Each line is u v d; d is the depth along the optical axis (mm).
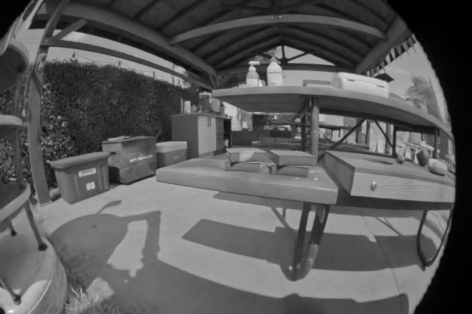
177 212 1192
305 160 373
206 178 416
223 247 803
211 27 2070
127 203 1330
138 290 517
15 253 290
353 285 418
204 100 3305
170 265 675
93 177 1426
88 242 765
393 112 467
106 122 2198
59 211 1075
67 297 358
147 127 2961
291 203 1269
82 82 1677
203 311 448
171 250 780
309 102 622
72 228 872
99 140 2136
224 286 559
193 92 4154
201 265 680
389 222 731
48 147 1425
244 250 771
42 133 1326
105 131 2185
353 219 899
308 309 393
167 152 2409
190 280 592
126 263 658
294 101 765
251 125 10250
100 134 2106
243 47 3646
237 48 3661
